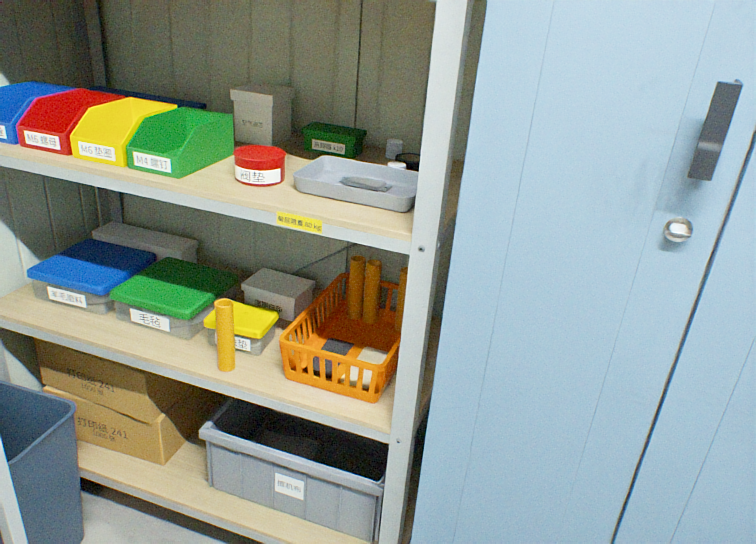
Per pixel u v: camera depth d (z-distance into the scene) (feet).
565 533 3.165
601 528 3.079
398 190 3.457
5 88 3.871
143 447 4.648
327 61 4.168
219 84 4.496
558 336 2.728
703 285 2.460
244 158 3.293
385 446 5.021
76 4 4.437
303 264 4.903
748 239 2.316
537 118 2.382
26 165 3.564
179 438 4.811
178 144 3.796
